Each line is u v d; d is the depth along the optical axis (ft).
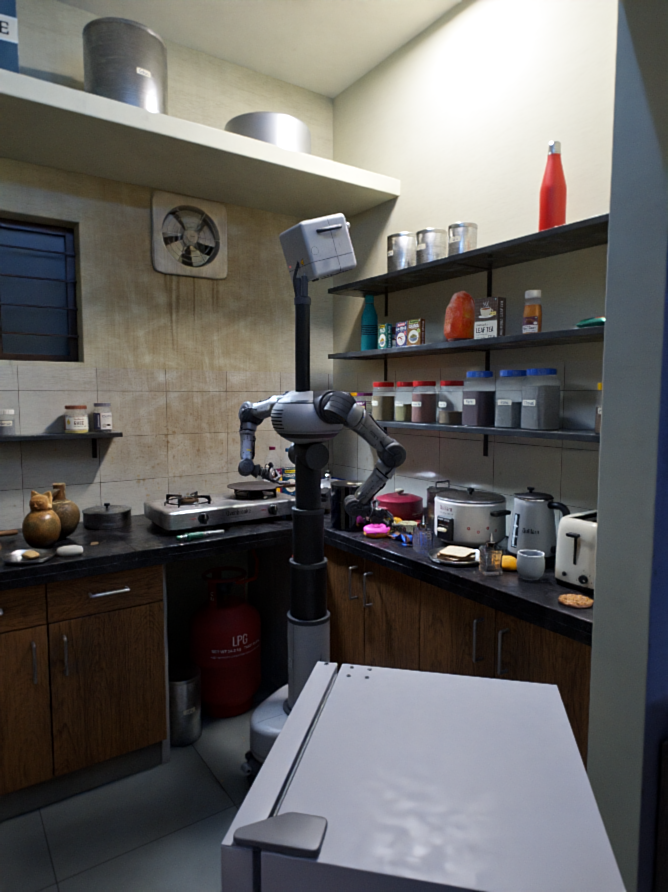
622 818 4.251
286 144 7.751
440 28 7.829
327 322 10.222
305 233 6.024
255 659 8.202
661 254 3.838
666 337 3.876
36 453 7.737
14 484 7.614
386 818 2.356
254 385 9.498
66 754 6.360
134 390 8.408
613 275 4.116
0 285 7.754
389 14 7.764
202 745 7.444
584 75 6.156
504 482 7.291
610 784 4.317
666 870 4.164
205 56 8.657
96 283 8.014
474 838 2.250
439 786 2.549
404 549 6.641
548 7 6.470
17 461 7.615
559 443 6.613
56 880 5.374
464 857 2.158
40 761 6.214
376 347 8.671
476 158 7.420
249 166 7.567
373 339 8.617
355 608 7.311
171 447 8.779
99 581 6.431
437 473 8.277
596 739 4.395
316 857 2.158
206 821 6.118
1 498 7.540
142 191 8.277
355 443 9.892
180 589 9.019
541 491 6.843
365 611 7.136
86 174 7.846
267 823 2.285
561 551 5.374
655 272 3.875
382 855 2.167
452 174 7.773
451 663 5.939
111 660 6.567
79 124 6.395
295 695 6.589
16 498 7.639
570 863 2.130
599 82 6.023
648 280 3.915
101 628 6.479
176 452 8.829
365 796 2.485
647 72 3.857
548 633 4.952
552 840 2.240
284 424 6.192
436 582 5.954
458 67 7.598
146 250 8.366
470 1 7.382
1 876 5.418
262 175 7.878
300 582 6.478
